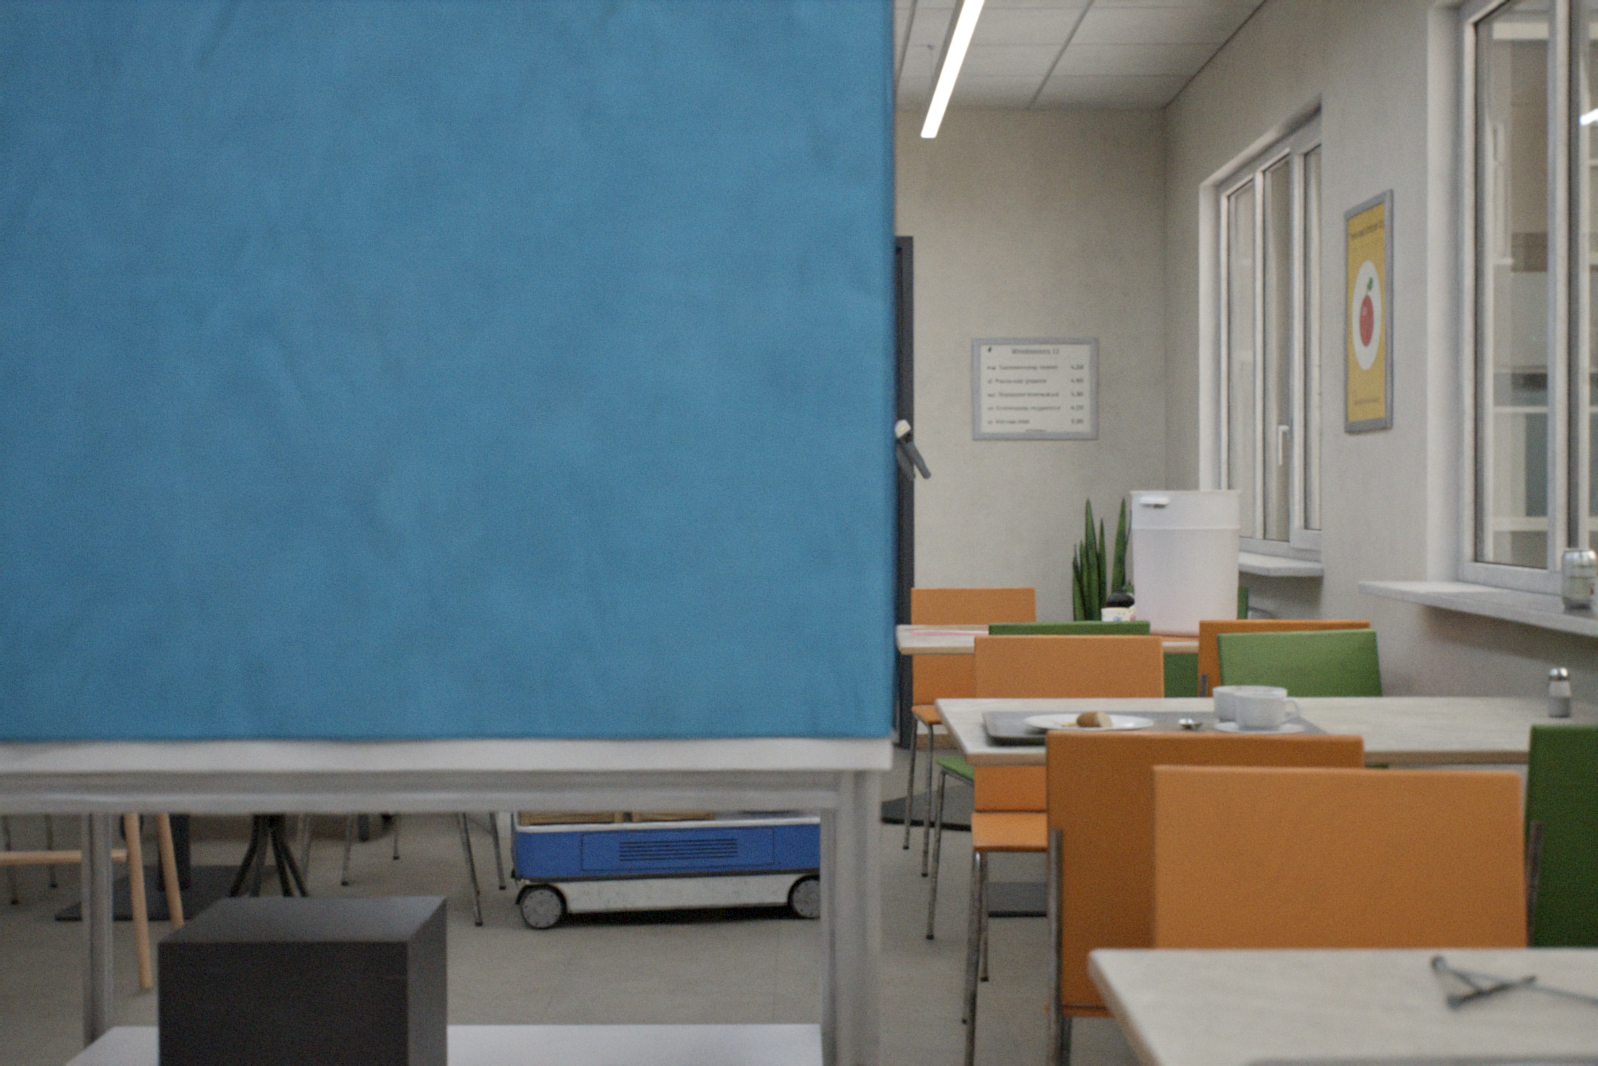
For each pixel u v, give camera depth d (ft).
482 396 6.372
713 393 6.368
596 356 6.359
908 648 17.782
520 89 6.347
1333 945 7.507
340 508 6.359
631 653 6.372
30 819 24.243
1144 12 24.130
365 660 6.365
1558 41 15.220
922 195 30.324
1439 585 16.897
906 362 30.342
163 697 6.377
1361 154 19.623
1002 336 30.349
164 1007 9.547
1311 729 11.075
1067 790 8.893
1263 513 25.446
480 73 6.350
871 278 6.355
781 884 18.279
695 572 6.373
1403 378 18.274
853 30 6.344
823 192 6.350
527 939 17.627
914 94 29.068
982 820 14.172
